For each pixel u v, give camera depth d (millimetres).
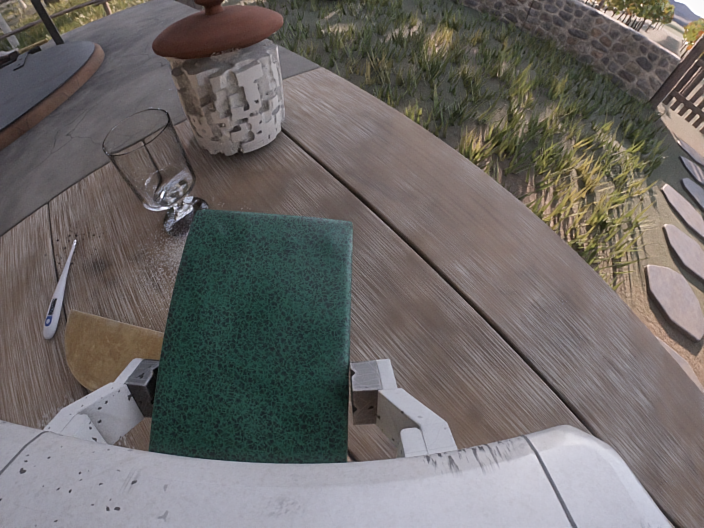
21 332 222
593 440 52
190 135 385
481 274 300
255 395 90
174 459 52
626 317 284
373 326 265
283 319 102
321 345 101
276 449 84
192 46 216
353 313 270
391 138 399
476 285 293
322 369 97
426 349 258
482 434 221
